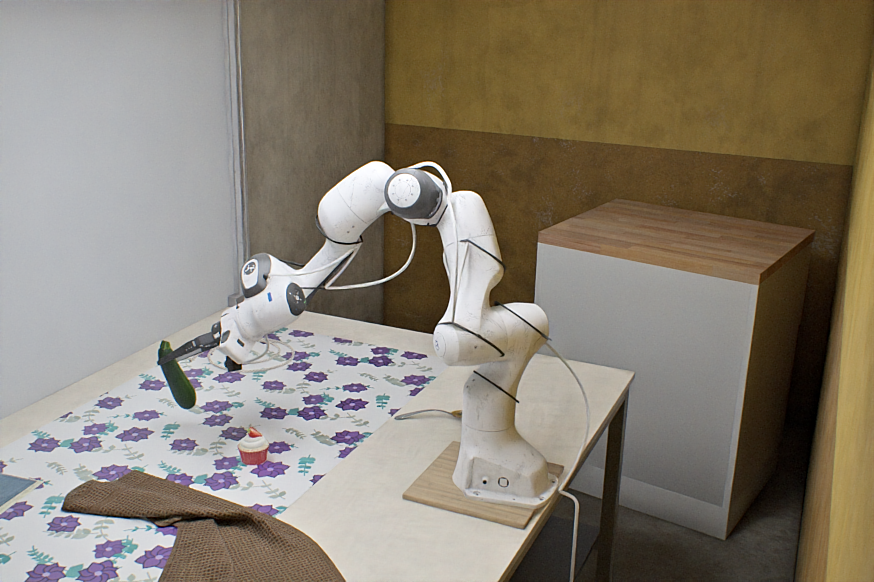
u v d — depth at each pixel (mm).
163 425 2344
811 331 3997
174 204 2830
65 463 2159
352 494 2067
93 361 2618
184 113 2810
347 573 1802
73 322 2528
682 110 3946
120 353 2712
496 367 2028
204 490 2065
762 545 3249
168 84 2729
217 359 2735
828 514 1409
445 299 4596
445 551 1877
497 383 2006
